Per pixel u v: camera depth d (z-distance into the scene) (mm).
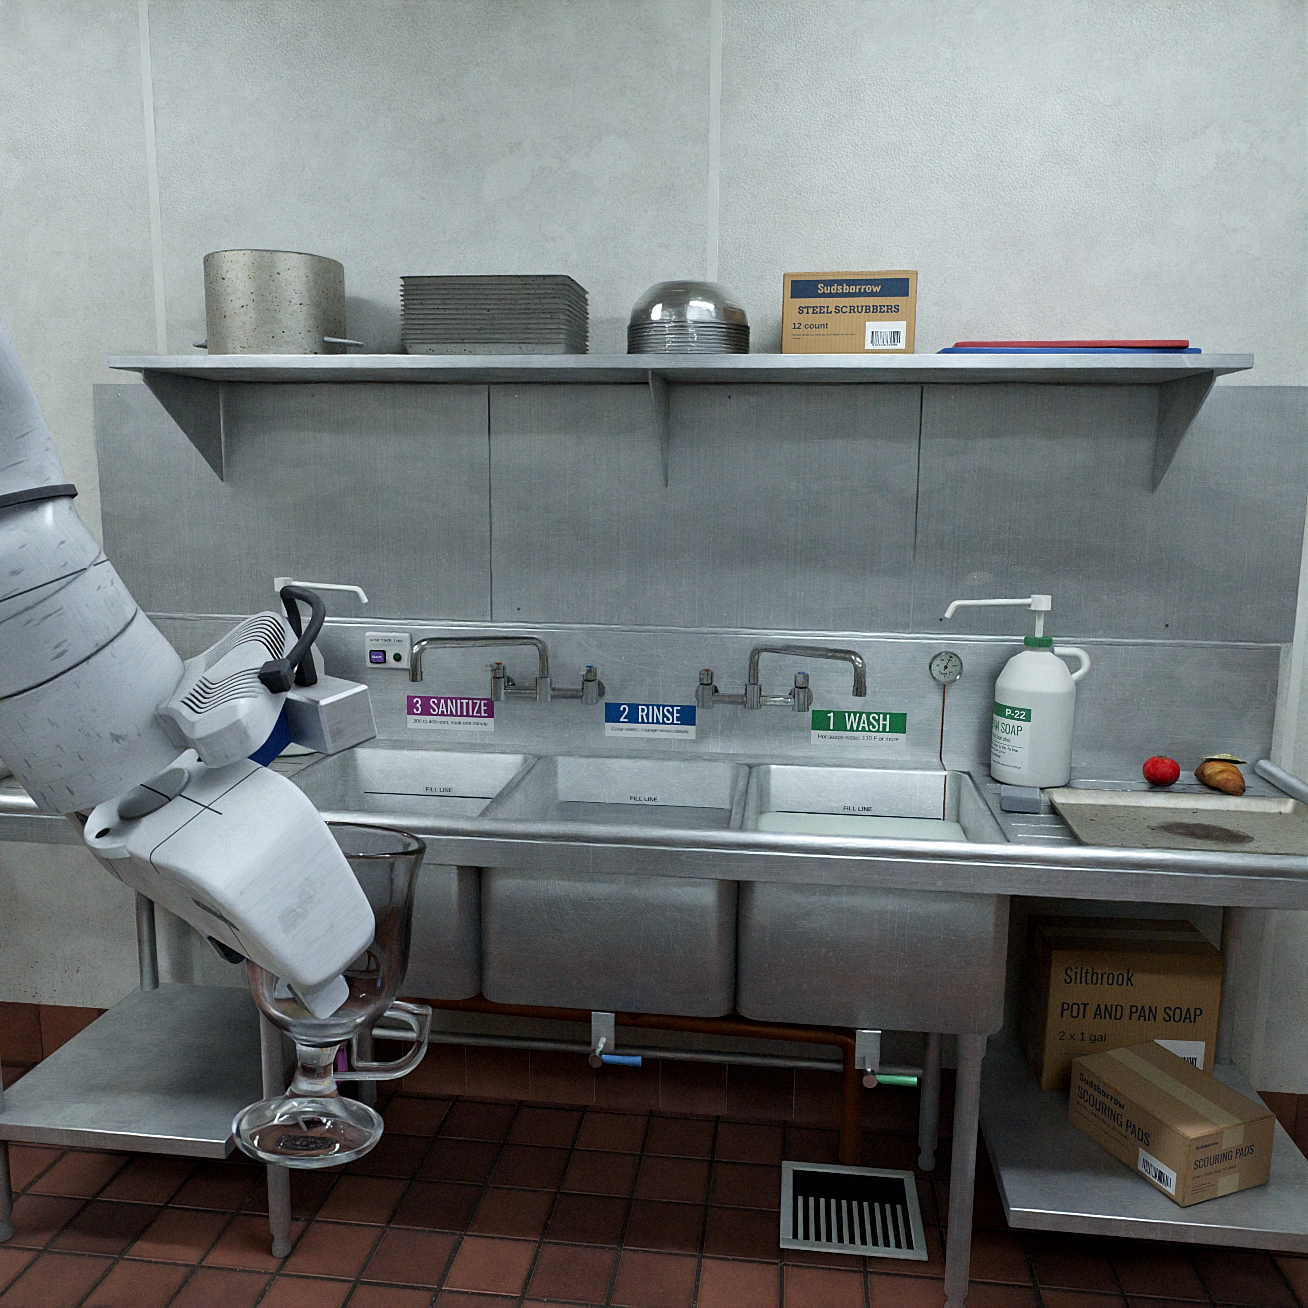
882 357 2045
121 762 434
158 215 2507
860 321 2081
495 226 2424
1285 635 2356
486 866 1901
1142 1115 2007
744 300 2386
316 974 432
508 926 1976
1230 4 2191
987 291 2325
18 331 2589
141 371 2245
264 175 2466
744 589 2477
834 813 2405
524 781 2259
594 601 2521
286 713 505
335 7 2394
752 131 2332
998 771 2281
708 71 2324
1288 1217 1913
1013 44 2248
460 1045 2729
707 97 2332
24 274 2566
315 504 2564
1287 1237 1878
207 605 2633
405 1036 2568
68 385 2595
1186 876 1763
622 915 1947
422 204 2435
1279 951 2462
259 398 2542
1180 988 2243
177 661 461
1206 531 2343
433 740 2585
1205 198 2249
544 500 2500
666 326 2134
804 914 1907
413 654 2254
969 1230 1994
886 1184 2410
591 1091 2706
